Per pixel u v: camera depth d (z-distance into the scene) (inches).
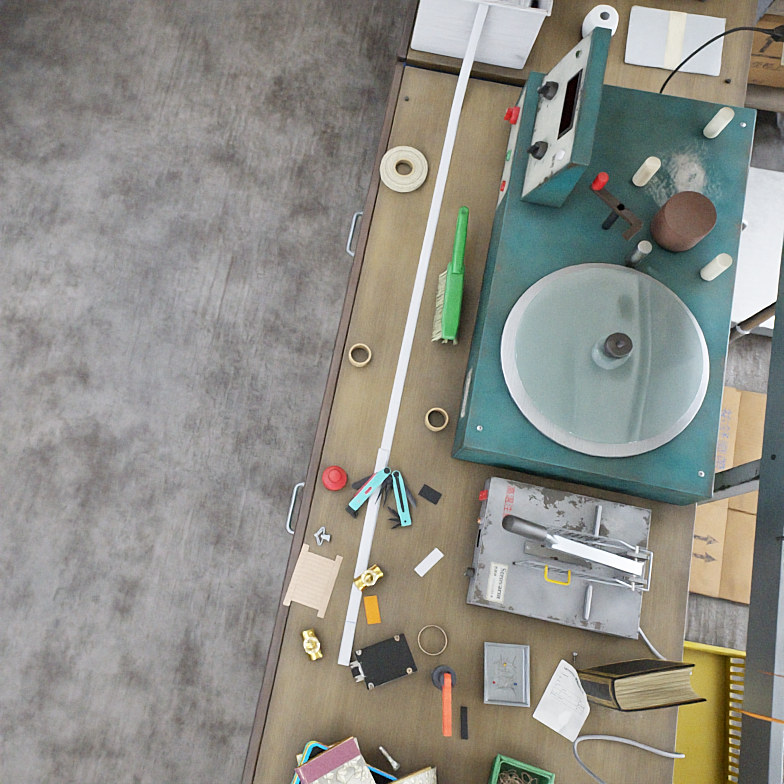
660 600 67.03
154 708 94.02
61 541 97.98
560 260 68.01
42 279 105.38
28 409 101.51
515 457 64.33
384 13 115.29
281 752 63.76
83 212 107.60
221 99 111.78
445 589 66.80
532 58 78.06
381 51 113.96
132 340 103.82
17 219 107.15
